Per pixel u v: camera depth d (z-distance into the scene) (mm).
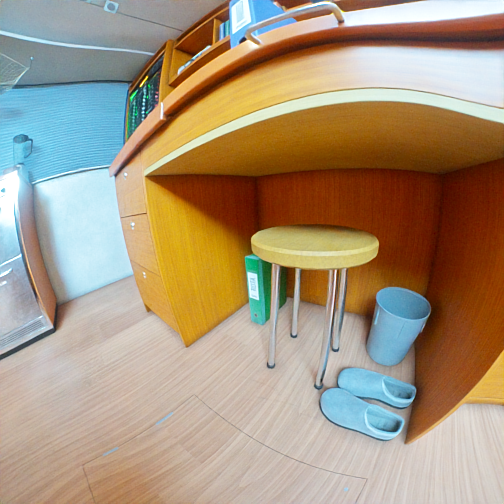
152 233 510
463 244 270
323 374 437
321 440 292
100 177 1091
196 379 519
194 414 391
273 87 176
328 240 365
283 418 378
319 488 150
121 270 1387
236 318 852
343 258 292
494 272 125
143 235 568
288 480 191
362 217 642
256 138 280
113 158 1121
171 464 216
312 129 236
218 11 345
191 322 677
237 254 855
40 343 467
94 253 1165
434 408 170
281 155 424
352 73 116
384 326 459
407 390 330
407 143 221
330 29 78
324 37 96
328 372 510
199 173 593
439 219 449
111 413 318
